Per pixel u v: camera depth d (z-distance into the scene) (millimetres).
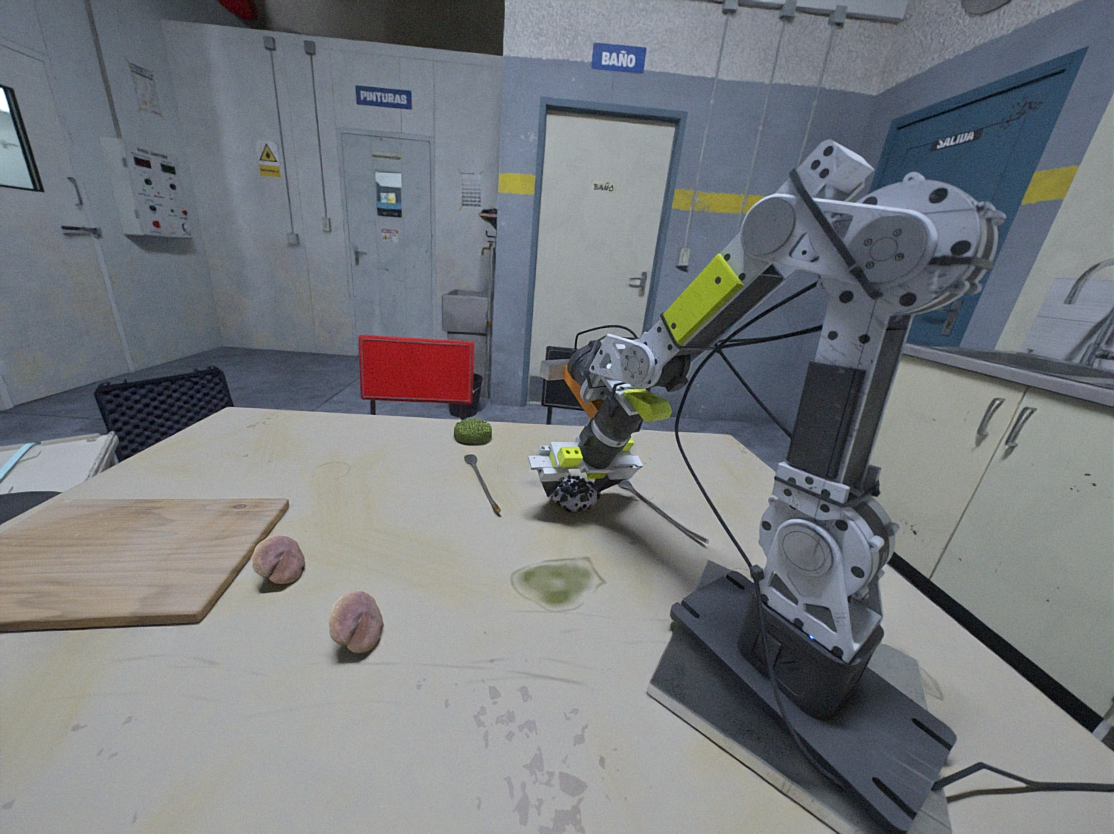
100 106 2854
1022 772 334
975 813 305
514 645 406
